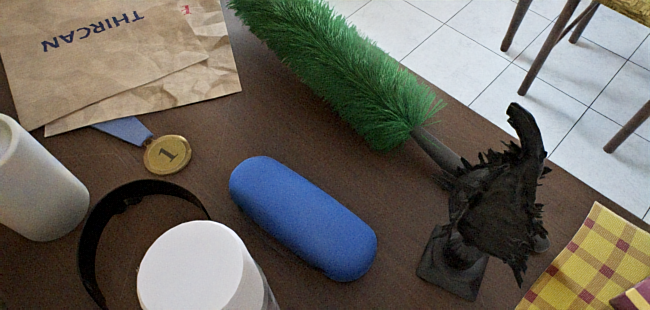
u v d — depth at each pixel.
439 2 1.885
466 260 0.352
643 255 0.404
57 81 0.518
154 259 0.202
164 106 0.502
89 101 0.502
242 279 0.198
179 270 0.199
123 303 0.386
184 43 0.554
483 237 0.263
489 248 0.267
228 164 0.461
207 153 0.469
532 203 0.238
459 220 0.279
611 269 0.398
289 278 0.397
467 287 0.383
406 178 0.450
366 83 0.447
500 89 1.623
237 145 0.474
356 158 0.464
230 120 0.492
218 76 0.526
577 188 0.442
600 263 0.400
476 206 0.262
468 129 0.482
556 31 1.351
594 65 1.682
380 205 0.435
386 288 0.391
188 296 0.193
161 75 0.526
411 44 1.751
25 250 0.413
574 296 0.385
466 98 1.601
